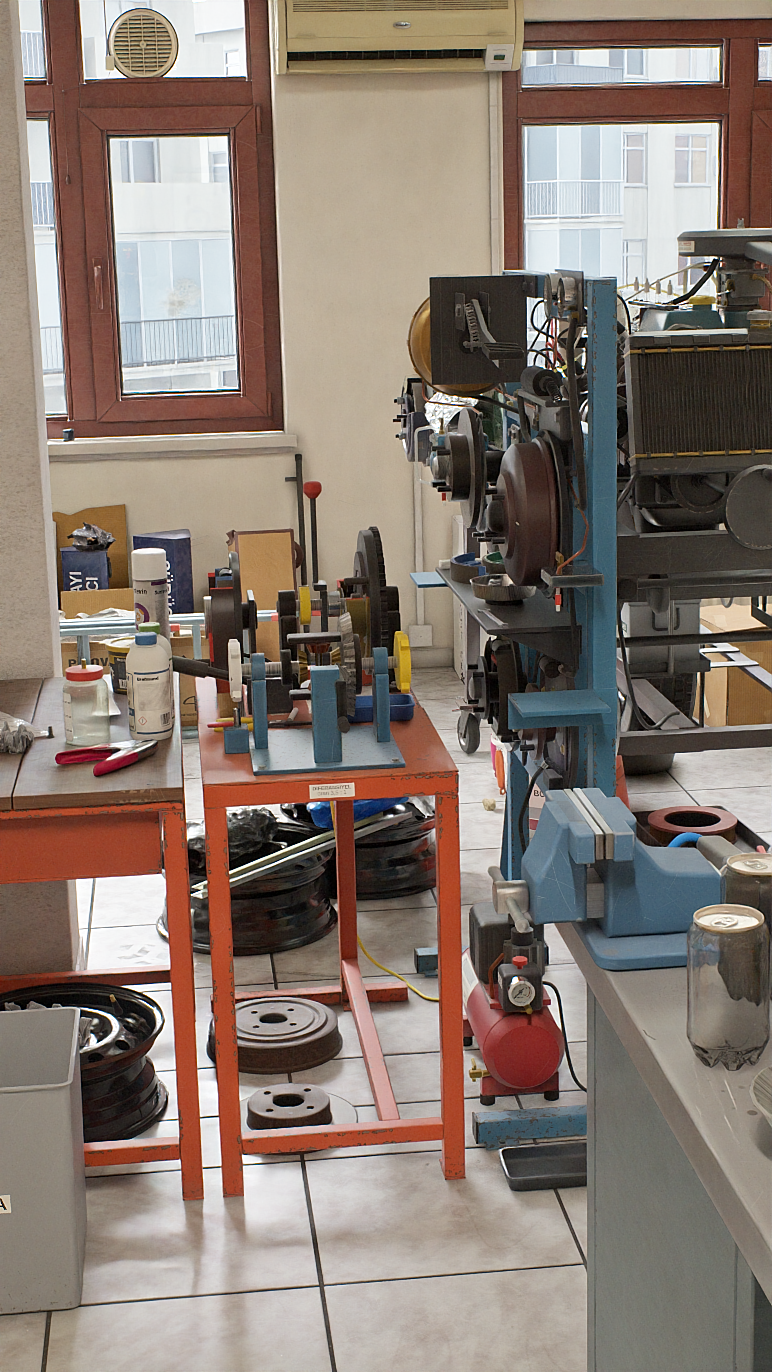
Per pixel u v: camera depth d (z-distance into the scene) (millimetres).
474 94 6456
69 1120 2749
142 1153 3103
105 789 2960
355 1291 2848
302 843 4347
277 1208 3096
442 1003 3103
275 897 4211
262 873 4151
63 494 6597
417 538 6755
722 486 3882
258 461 6648
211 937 3033
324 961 4139
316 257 6516
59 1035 3004
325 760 3046
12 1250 2782
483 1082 3429
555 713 3004
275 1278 2889
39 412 3698
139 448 6552
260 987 4006
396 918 4387
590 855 1694
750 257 4044
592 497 3069
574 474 3114
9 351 3602
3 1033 2993
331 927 4313
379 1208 3088
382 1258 2938
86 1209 3049
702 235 4102
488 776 5503
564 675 3330
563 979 4007
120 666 3552
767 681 4491
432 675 6765
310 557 6744
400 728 3277
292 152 6430
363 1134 3140
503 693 3651
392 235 6529
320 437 6654
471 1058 3637
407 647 3115
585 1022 3788
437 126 6465
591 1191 2019
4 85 3496
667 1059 1527
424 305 3568
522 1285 2853
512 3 6219
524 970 3342
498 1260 2923
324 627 3540
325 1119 3352
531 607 3354
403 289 6573
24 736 3170
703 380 3857
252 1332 2749
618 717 3482
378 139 6453
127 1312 2808
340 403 6636
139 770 3060
